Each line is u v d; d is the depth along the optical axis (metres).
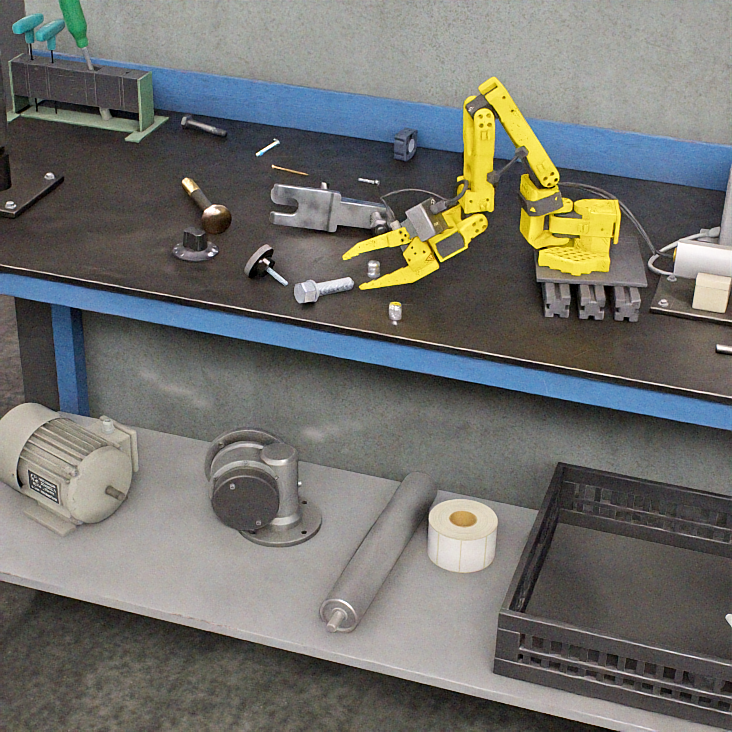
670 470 2.454
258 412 2.669
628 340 1.768
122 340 2.689
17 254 1.927
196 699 2.363
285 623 2.193
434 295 1.857
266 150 2.248
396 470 2.633
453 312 1.819
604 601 2.237
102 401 2.773
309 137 2.311
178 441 2.610
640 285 1.822
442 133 2.264
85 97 2.305
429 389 2.529
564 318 1.813
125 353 2.701
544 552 2.318
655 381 1.686
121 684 2.389
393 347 1.782
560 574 2.292
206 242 1.935
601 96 2.189
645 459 2.460
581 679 2.050
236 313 1.819
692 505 2.317
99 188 2.119
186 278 1.880
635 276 1.836
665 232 2.038
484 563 2.314
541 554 2.292
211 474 2.381
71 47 2.434
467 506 2.352
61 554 2.322
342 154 2.254
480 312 1.820
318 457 2.674
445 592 2.265
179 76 2.361
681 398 1.692
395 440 2.602
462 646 2.158
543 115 2.231
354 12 2.249
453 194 1.826
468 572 2.308
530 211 1.819
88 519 2.355
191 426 2.734
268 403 2.652
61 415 2.422
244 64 2.349
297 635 2.170
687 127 2.170
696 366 1.718
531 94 2.222
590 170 2.216
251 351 2.610
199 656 2.452
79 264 1.906
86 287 1.886
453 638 2.173
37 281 1.906
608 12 2.127
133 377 2.722
